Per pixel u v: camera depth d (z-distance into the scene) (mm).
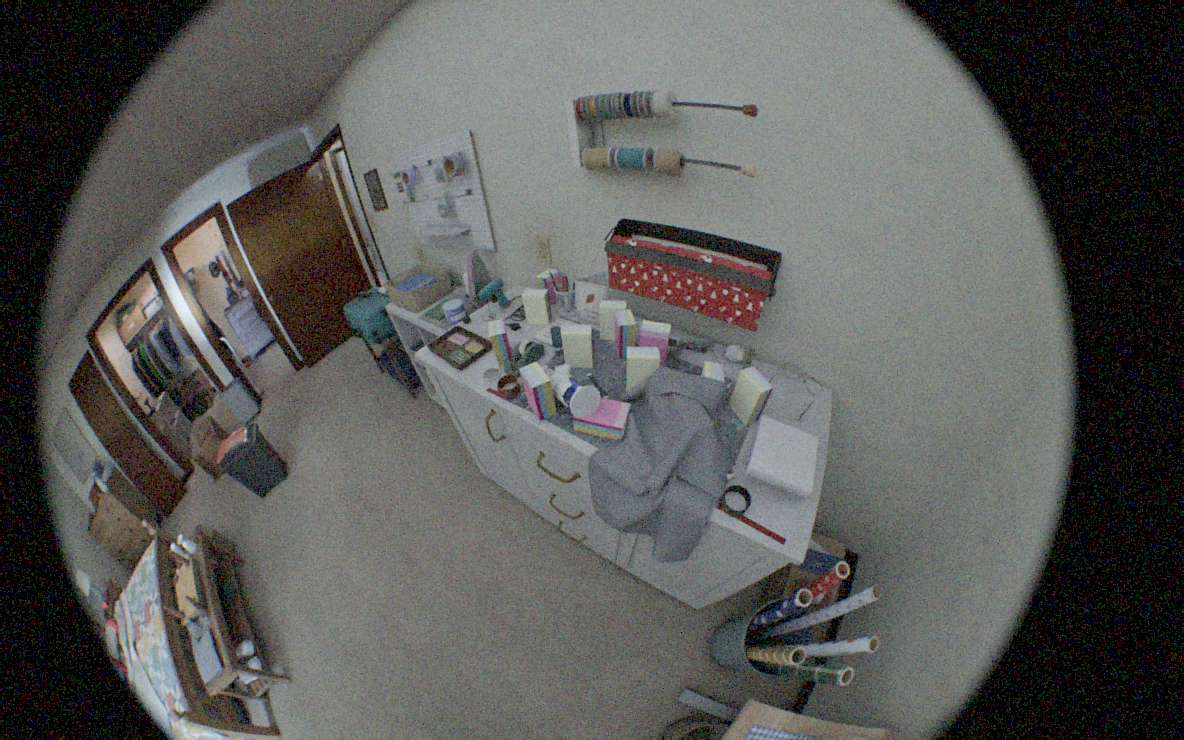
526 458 1041
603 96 576
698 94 503
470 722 798
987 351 263
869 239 452
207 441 1730
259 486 1658
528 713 836
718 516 562
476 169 1074
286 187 1885
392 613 1180
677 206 764
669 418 674
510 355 961
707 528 613
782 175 521
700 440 591
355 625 1112
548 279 1144
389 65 867
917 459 580
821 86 293
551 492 1112
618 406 747
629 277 882
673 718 739
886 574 648
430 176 1252
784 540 489
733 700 730
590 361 910
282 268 2226
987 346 259
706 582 821
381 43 766
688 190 711
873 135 284
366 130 1300
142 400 1570
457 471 1780
